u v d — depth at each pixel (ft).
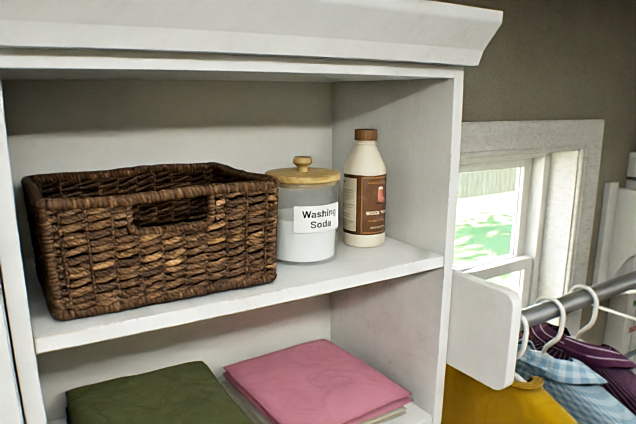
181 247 1.921
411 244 2.730
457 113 2.401
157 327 1.843
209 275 2.002
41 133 2.396
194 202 2.602
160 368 2.924
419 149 2.598
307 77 2.408
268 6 1.648
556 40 4.244
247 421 2.327
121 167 2.616
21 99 2.326
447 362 2.688
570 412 2.597
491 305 2.402
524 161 4.950
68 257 1.730
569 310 2.761
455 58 2.211
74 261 1.729
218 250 1.993
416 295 2.741
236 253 2.036
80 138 2.489
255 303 2.035
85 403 2.436
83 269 1.748
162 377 2.684
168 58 1.688
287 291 2.101
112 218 1.765
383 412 2.605
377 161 2.597
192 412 2.380
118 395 2.506
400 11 1.890
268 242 2.118
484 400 2.691
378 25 1.903
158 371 2.753
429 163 2.551
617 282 3.030
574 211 4.802
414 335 2.789
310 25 1.778
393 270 2.378
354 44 1.925
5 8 1.317
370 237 2.648
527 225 5.140
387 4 1.849
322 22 1.788
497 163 4.750
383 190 2.635
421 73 2.247
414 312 2.769
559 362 2.625
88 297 1.774
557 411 2.405
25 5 1.333
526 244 5.174
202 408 2.414
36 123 2.377
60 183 2.276
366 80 2.802
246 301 2.012
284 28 1.744
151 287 1.882
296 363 2.999
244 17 1.645
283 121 3.040
